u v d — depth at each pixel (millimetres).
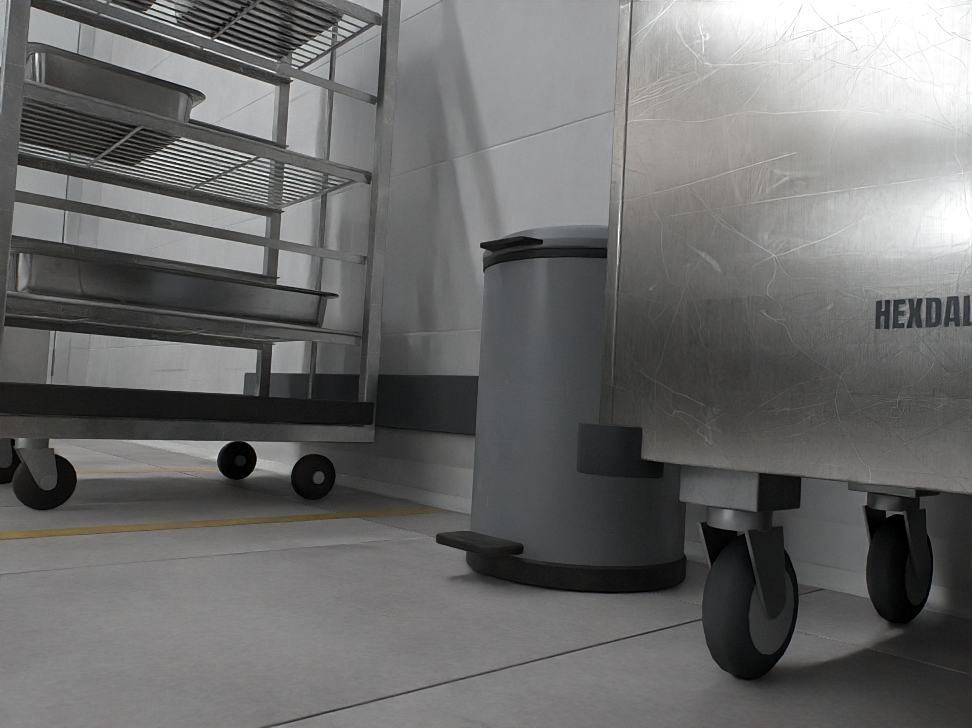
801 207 460
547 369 818
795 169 465
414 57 1568
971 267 393
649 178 542
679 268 519
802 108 464
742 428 478
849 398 432
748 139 489
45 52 1142
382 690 497
